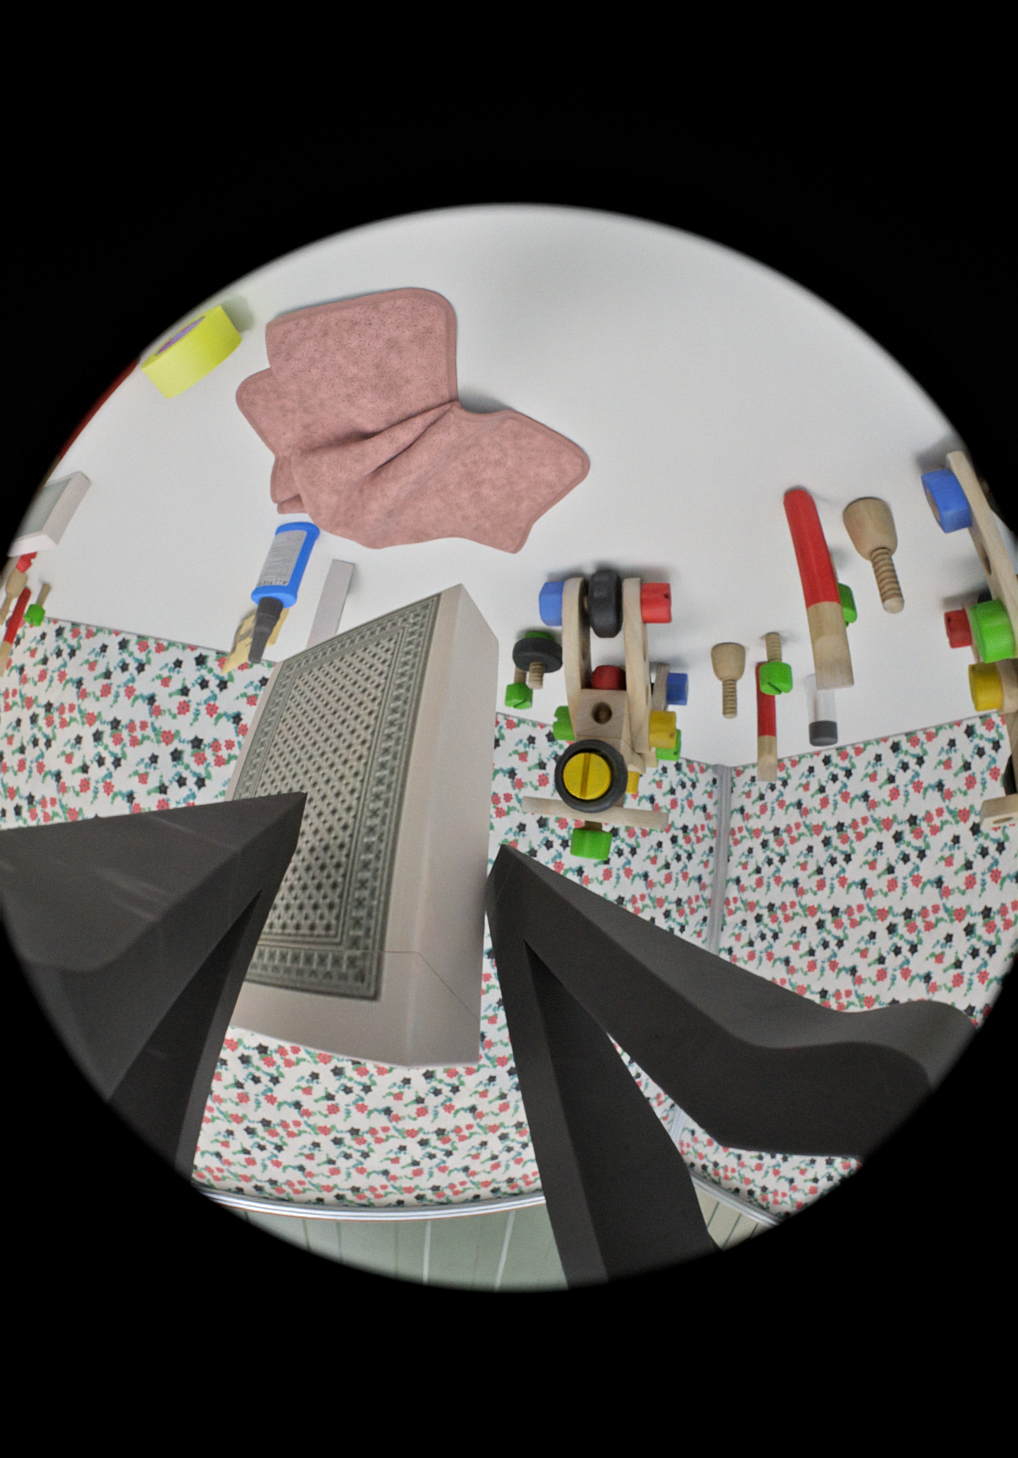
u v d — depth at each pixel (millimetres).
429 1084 578
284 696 106
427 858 64
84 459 191
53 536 198
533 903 66
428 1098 572
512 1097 622
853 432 160
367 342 148
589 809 313
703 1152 642
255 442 219
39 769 422
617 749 331
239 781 95
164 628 498
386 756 78
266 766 93
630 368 166
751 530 261
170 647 536
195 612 454
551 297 133
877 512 194
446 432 193
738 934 773
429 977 57
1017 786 181
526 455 232
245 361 157
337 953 61
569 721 388
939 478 137
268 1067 493
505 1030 640
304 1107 498
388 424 201
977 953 353
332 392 174
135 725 502
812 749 700
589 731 341
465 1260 634
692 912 815
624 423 201
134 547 316
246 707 573
